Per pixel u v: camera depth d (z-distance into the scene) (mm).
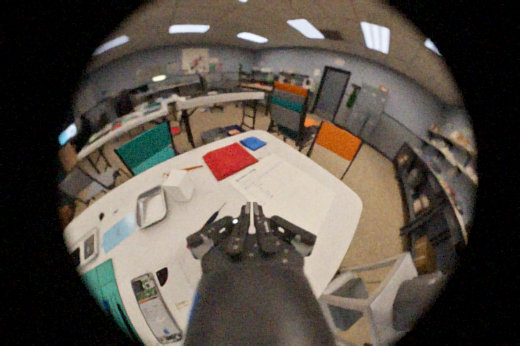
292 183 355
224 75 4533
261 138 529
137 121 654
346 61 2289
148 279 108
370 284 566
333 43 1858
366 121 2599
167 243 178
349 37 1213
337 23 898
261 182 341
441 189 445
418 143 1714
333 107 3647
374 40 822
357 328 277
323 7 580
